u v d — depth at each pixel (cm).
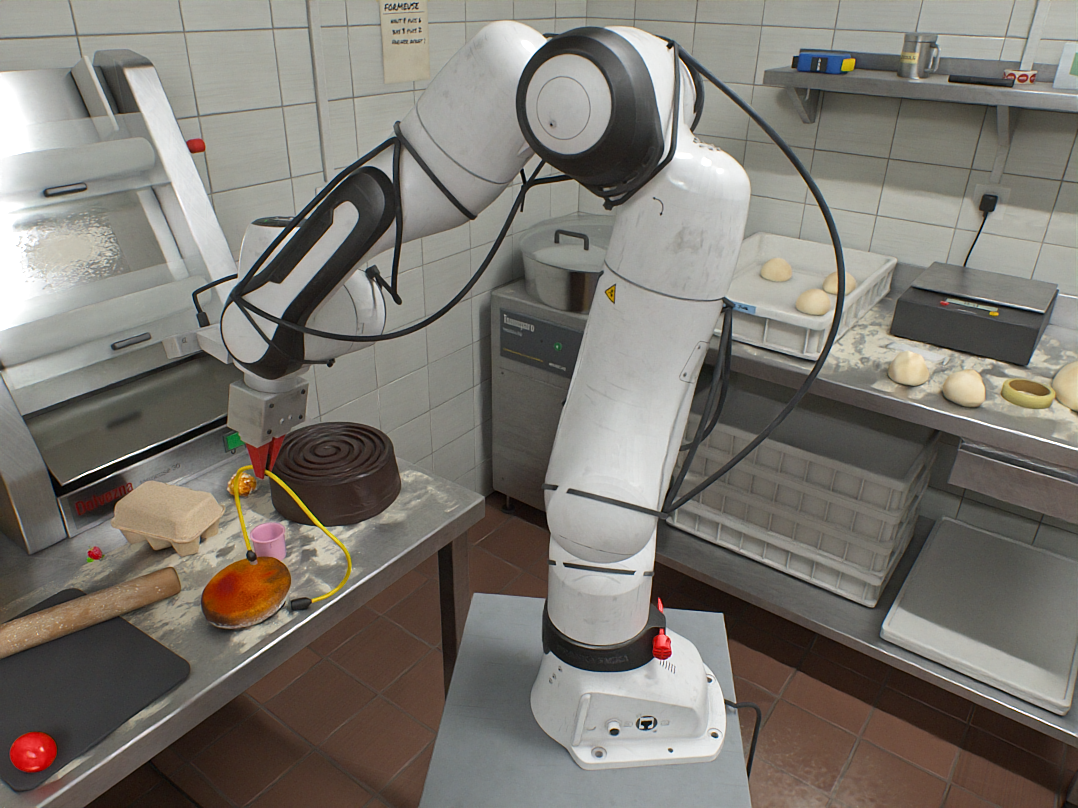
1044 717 176.6
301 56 175.3
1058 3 183.0
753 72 228.6
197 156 162.7
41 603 109.9
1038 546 229.3
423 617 232.2
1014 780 187.8
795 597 209.8
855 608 206.5
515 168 72.1
